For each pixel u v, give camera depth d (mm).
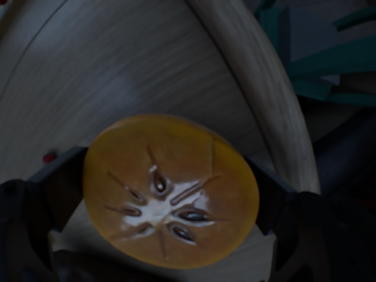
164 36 71
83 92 82
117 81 79
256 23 51
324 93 498
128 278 105
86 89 81
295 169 68
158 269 122
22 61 76
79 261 99
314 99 549
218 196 54
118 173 54
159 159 52
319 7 520
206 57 73
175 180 53
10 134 96
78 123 87
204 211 56
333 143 350
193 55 73
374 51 76
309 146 64
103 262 114
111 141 51
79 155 58
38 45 72
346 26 299
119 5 65
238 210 55
